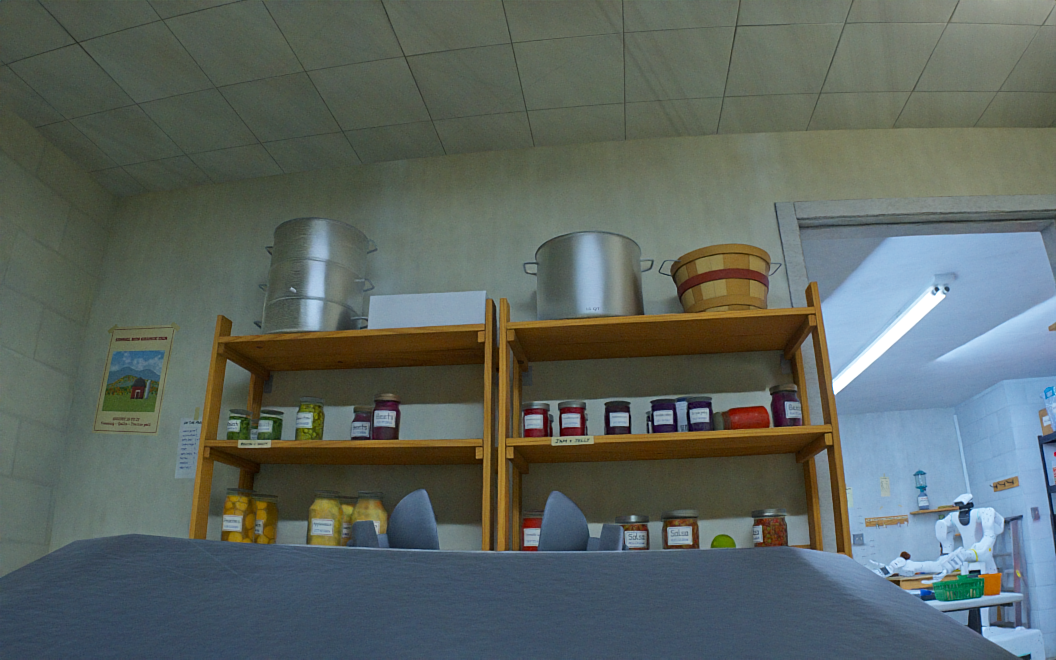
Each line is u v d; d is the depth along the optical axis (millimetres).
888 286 3490
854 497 6246
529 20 1711
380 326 1841
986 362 4858
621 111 2069
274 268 1928
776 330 1722
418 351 1915
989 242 2949
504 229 2172
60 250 2214
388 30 1745
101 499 2086
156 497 2054
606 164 2193
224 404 2127
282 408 2087
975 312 3833
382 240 2236
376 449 1708
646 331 1738
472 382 2011
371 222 2269
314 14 1679
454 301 1837
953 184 1959
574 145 2239
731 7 1632
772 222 2023
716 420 1673
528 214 2176
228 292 2275
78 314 2297
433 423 1987
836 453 1483
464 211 2221
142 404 2182
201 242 2374
